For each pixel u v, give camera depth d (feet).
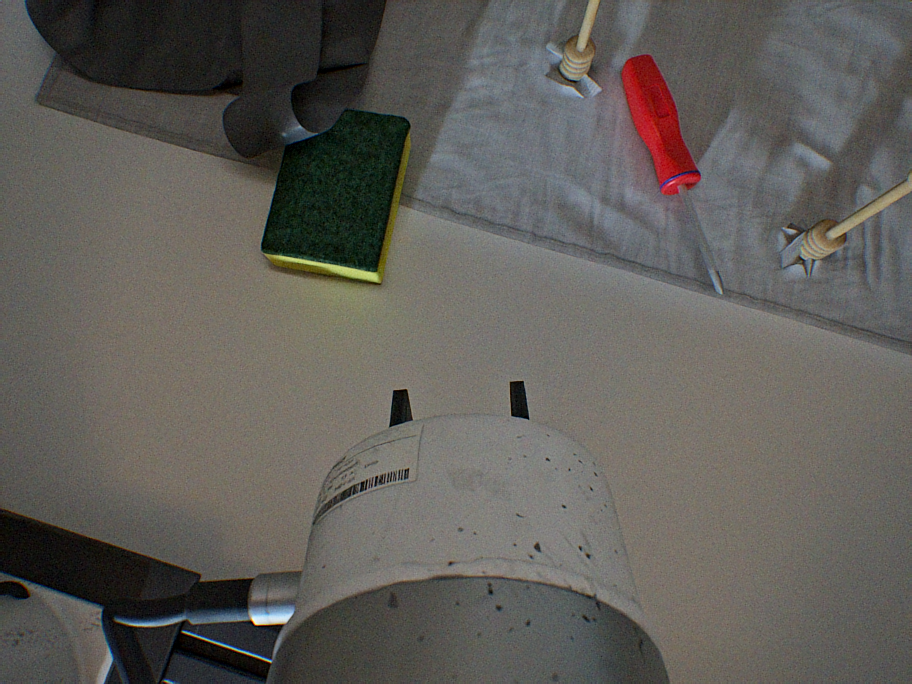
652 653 0.379
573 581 0.371
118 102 1.480
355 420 1.334
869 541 1.291
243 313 1.380
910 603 1.267
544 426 0.532
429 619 0.339
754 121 1.482
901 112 1.489
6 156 1.453
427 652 0.325
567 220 1.428
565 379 1.355
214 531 1.285
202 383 1.348
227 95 1.486
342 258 1.294
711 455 1.324
